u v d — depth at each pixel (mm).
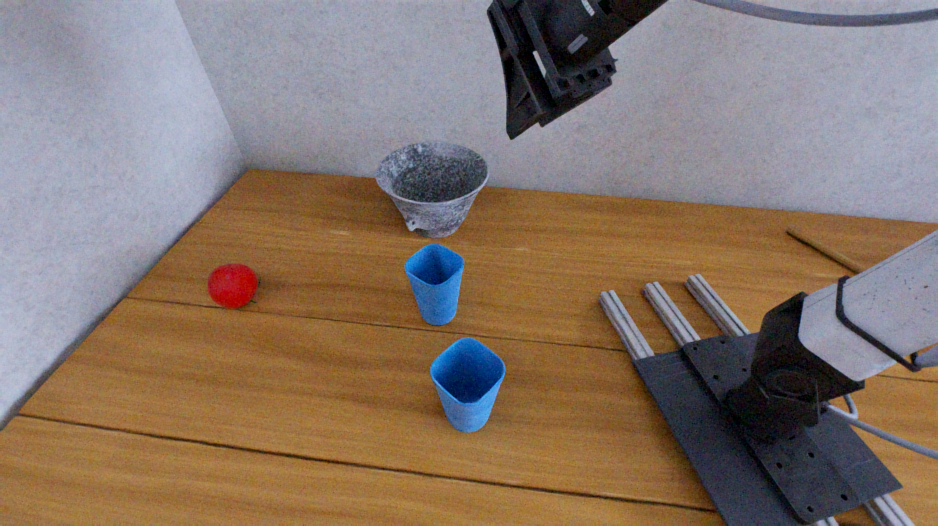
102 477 403
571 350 521
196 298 575
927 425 452
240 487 400
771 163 706
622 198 766
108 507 384
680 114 665
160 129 629
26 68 443
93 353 507
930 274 249
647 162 734
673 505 399
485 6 588
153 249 637
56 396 464
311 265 626
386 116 731
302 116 750
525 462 421
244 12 631
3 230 437
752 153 698
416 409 462
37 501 385
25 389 472
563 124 702
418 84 682
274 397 469
